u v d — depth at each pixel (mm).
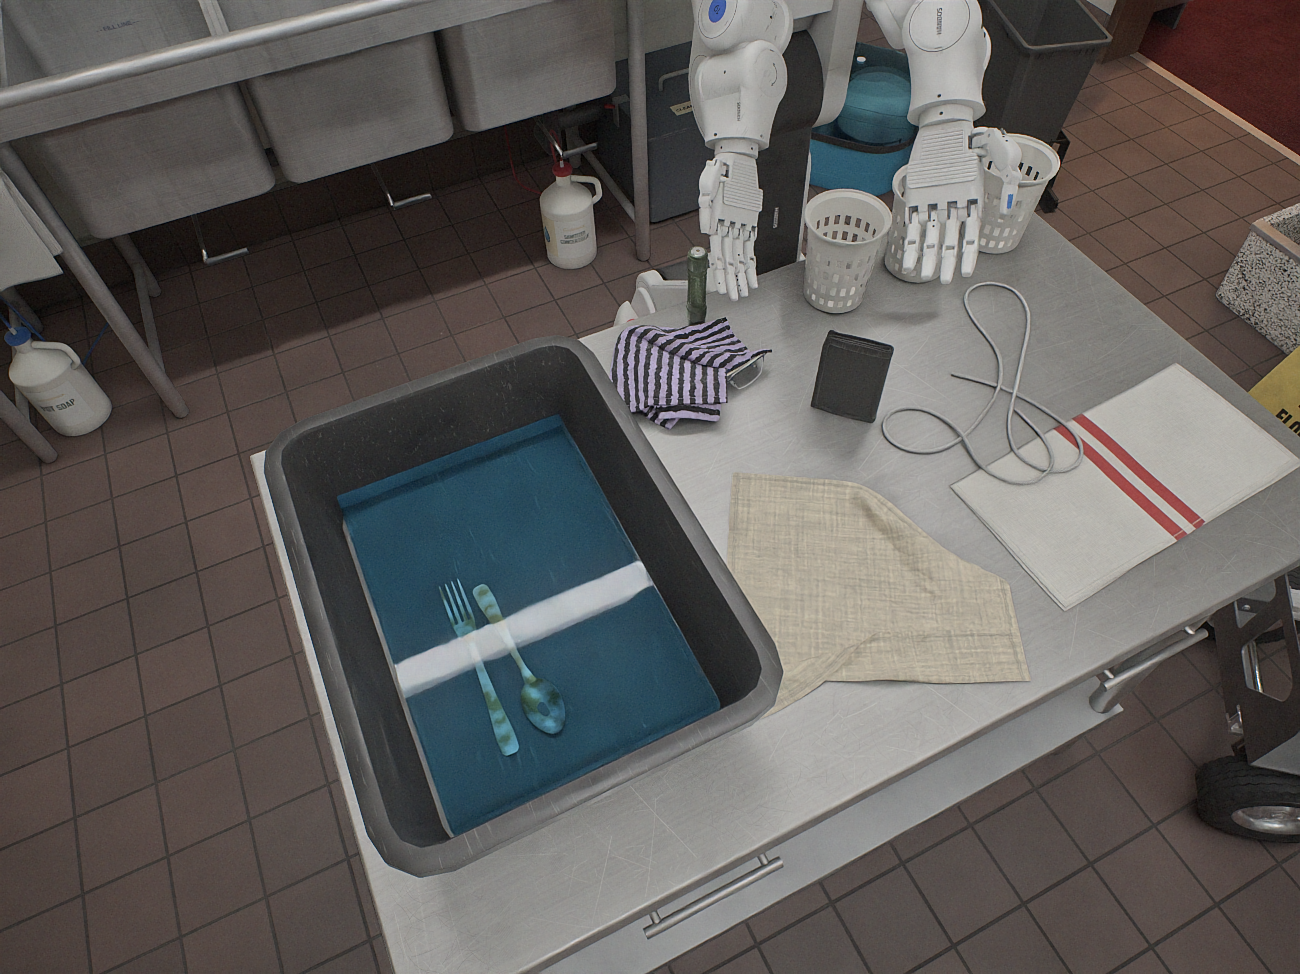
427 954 786
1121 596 978
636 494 979
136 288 2658
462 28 1919
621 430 972
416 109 2009
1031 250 1316
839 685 925
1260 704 1481
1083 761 1771
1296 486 1059
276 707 1875
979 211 914
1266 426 1113
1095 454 1090
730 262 1113
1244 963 1556
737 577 1002
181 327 2555
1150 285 2570
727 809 854
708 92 1094
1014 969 1560
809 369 1186
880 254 1318
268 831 1726
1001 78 2547
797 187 1445
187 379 2435
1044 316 1235
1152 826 1695
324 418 990
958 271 1293
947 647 945
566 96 2153
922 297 1262
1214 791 1586
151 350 2318
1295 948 1568
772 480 1079
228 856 1700
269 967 1587
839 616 970
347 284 2647
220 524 2151
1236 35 3369
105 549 2116
